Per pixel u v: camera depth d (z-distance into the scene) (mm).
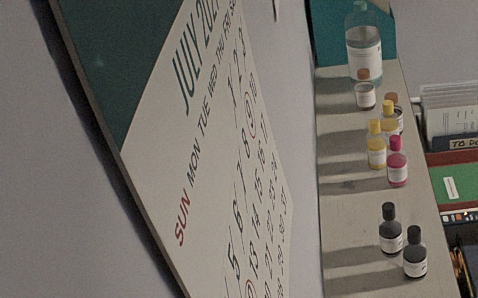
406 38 1987
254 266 391
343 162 1214
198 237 263
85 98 167
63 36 143
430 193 1143
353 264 1020
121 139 179
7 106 120
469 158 2012
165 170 224
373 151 1152
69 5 140
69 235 150
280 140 671
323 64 1485
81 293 154
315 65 1501
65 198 150
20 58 126
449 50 2054
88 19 154
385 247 1006
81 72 154
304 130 1018
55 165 145
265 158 489
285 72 798
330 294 975
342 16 1388
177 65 250
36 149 134
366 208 1117
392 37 1459
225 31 367
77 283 152
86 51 153
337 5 1362
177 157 242
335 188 1158
